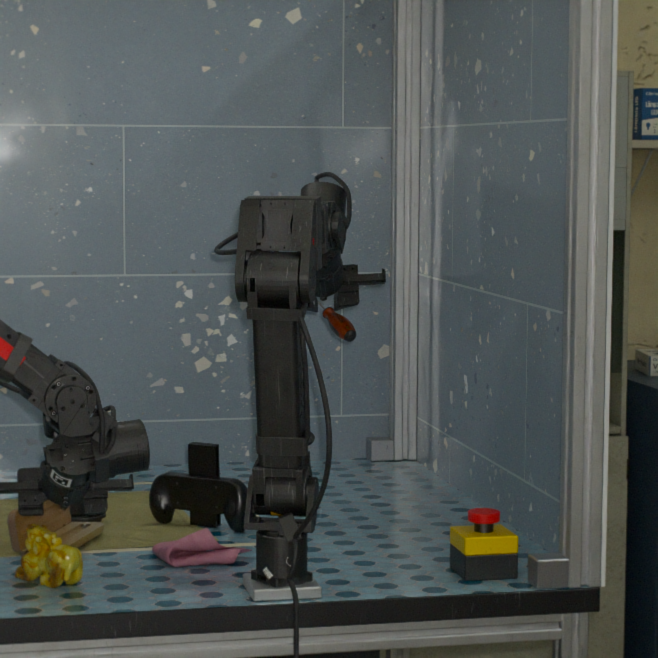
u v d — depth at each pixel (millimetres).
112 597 1959
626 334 3520
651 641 3556
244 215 1910
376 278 2295
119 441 1963
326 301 2829
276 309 1889
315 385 2839
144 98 2730
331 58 2788
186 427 2800
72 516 2315
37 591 1984
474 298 2504
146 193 2746
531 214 2242
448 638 1993
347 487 2614
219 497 2294
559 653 2033
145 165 2741
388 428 2874
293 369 1920
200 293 2782
